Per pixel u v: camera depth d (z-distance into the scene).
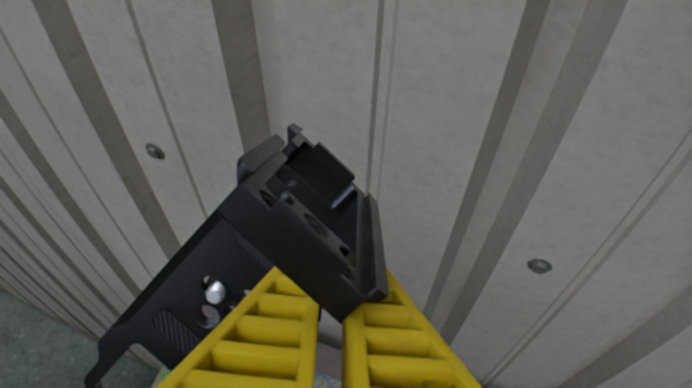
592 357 0.391
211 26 0.225
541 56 0.199
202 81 0.259
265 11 0.232
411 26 0.189
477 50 0.187
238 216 0.093
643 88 0.172
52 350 1.280
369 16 0.192
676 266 0.240
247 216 0.093
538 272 0.283
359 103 0.233
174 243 0.498
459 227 0.295
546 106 0.217
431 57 0.198
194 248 0.185
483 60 0.190
